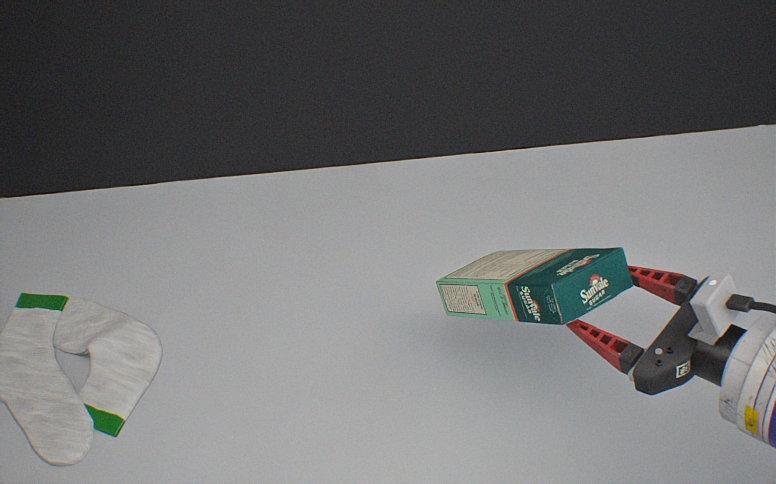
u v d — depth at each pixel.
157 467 1.008
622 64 1.118
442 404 1.026
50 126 1.145
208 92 1.114
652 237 1.137
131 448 1.023
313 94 1.128
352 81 1.114
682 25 1.072
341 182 1.225
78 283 1.161
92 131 1.157
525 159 1.225
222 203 1.220
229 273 1.152
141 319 1.122
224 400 1.049
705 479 0.955
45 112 1.125
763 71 1.144
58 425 1.033
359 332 1.089
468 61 1.098
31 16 1.002
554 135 1.219
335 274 1.140
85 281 1.162
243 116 1.152
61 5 0.992
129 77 1.085
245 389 1.056
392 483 0.977
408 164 1.235
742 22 1.074
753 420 0.674
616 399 1.014
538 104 1.168
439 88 1.133
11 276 1.175
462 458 0.988
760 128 1.226
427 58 1.090
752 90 1.171
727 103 1.188
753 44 1.104
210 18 1.020
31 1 0.985
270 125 1.169
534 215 1.170
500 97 1.153
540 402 1.019
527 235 1.153
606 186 1.188
